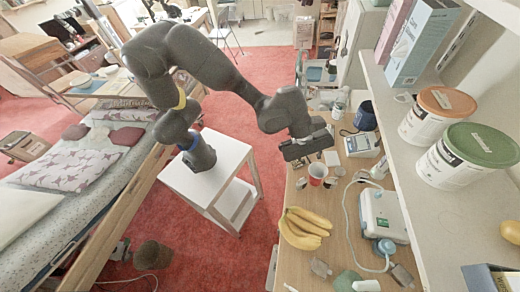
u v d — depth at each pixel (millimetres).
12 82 3123
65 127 2729
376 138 854
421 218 348
